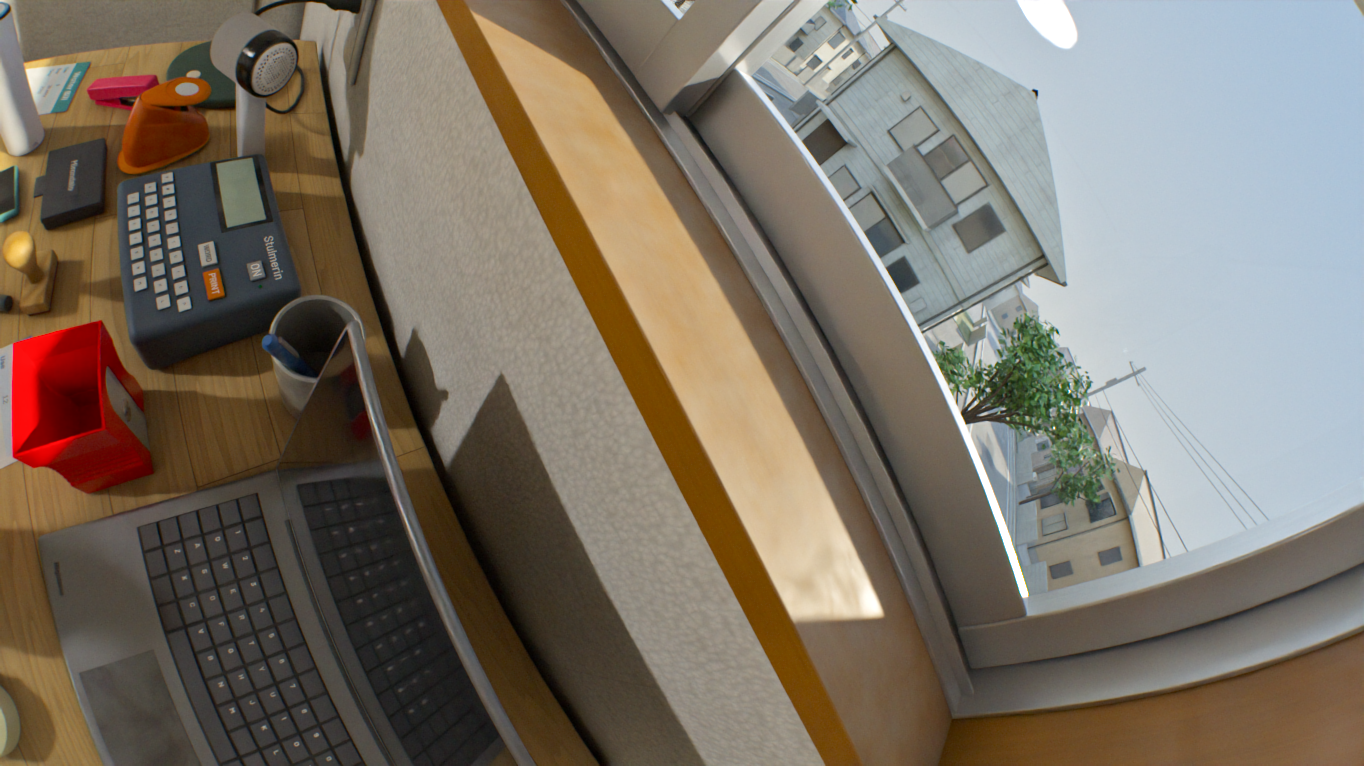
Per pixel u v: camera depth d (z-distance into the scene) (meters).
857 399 0.243
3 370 0.136
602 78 0.226
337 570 0.212
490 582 0.395
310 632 0.246
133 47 0.250
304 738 0.209
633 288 0.164
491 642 0.338
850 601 0.172
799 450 0.190
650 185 0.204
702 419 0.159
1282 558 0.082
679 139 0.241
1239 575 0.099
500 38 0.183
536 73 0.188
